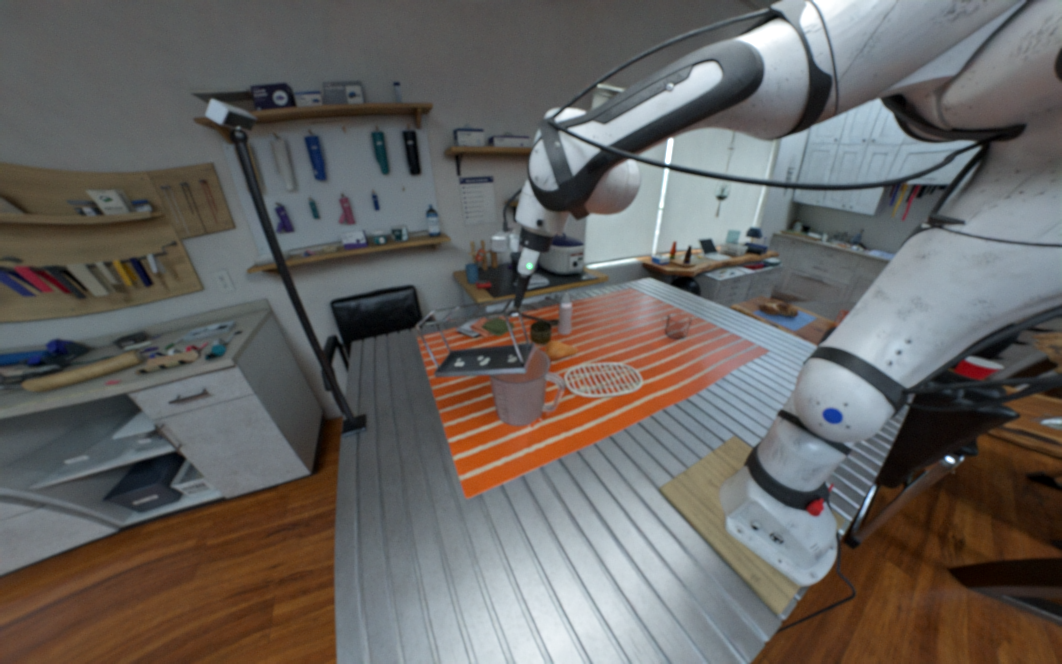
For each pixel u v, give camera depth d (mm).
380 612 371
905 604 848
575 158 282
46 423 920
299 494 1400
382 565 433
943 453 731
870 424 237
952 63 162
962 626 808
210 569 1010
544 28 1401
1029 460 1340
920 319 216
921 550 986
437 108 1393
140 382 850
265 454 1246
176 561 1017
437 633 353
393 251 1635
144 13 793
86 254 948
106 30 783
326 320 1629
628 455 631
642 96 236
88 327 1051
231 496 1244
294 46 1000
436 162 1519
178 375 914
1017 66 144
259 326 1281
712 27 211
